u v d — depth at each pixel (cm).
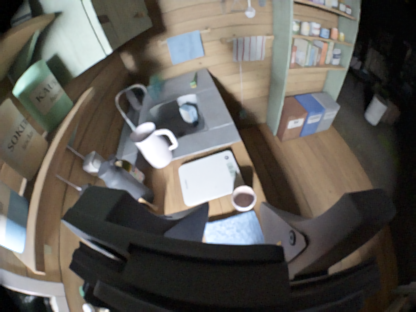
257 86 136.3
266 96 148.9
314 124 148.4
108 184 35.8
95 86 54.2
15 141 8.9
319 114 135.2
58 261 18.0
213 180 53.1
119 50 77.4
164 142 57.0
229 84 129.6
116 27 25.2
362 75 194.3
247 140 172.9
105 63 62.5
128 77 93.8
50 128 20.6
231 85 130.5
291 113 131.4
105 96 63.0
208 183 52.8
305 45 84.0
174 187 55.9
